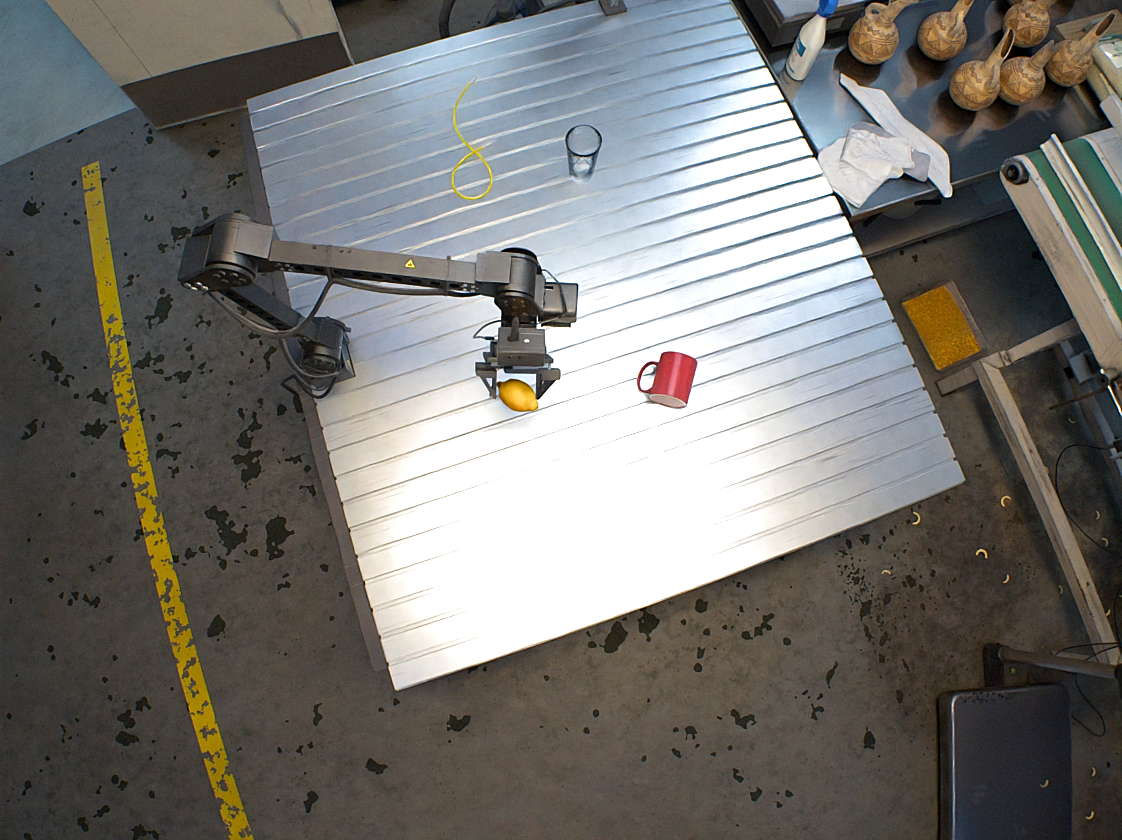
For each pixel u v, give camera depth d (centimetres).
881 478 134.1
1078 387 192.9
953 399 218.0
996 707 183.6
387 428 135.8
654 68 156.5
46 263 227.6
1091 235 144.8
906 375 139.2
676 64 156.9
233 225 82.9
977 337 221.5
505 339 88.7
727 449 135.3
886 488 134.3
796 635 200.4
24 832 182.5
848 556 206.0
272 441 213.1
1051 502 183.1
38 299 224.3
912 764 191.2
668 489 133.4
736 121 153.2
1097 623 174.8
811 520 132.1
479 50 157.4
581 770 191.2
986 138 164.2
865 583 204.0
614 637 200.2
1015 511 209.3
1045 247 151.8
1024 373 220.4
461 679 197.0
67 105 243.9
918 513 209.1
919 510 209.4
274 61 222.7
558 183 150.2
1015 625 200.8
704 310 142.1
